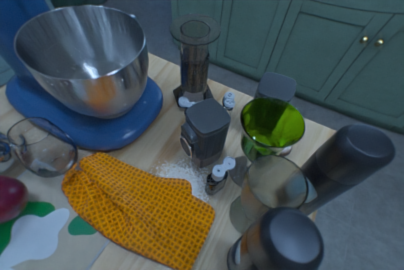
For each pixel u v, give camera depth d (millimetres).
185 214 442
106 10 477
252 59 1743
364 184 1481
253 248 238
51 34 472
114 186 451
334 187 314
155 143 532
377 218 1377
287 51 1571
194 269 402
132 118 523
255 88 1894
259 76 1811
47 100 540
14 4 440
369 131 279
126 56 544
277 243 209
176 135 546
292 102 1825
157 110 552
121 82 401
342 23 1321
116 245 418
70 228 429
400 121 1565
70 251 410
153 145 529
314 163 322
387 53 1337
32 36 441
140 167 499
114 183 459
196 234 426
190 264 400
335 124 1724
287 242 210
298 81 1690
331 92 1623
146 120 530
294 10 1372
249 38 1636
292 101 1831
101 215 427
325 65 1518
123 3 2467
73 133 499
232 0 1503
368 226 1350
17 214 416
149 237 404
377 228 1348
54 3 2005
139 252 399
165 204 451
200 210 451
